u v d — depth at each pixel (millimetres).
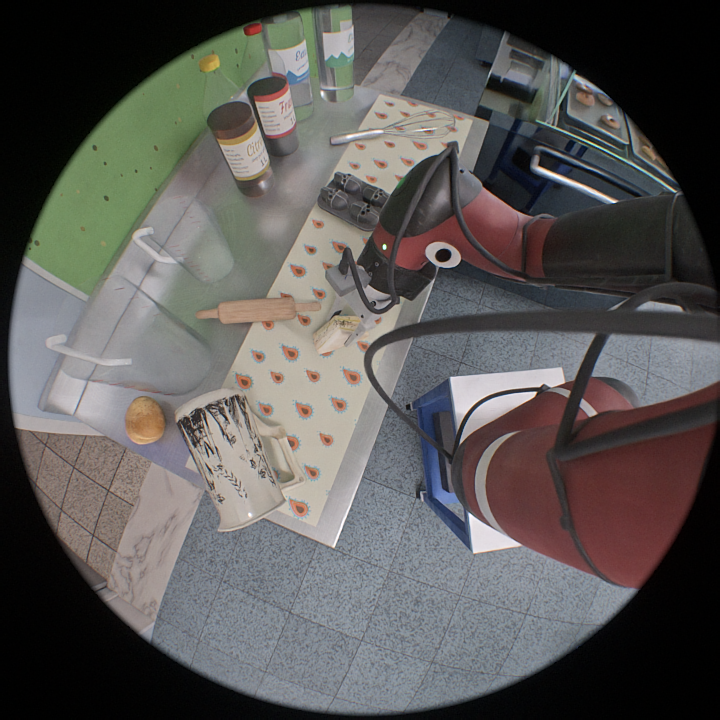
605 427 143
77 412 548
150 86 444
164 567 1245
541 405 386
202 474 439
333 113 733
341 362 574
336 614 1213
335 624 1203
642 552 104
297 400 556
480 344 1505
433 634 1192
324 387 562
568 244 279
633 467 112
